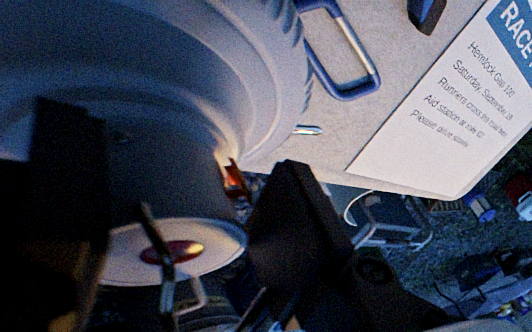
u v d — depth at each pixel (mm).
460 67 308
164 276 62
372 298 67
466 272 3473
